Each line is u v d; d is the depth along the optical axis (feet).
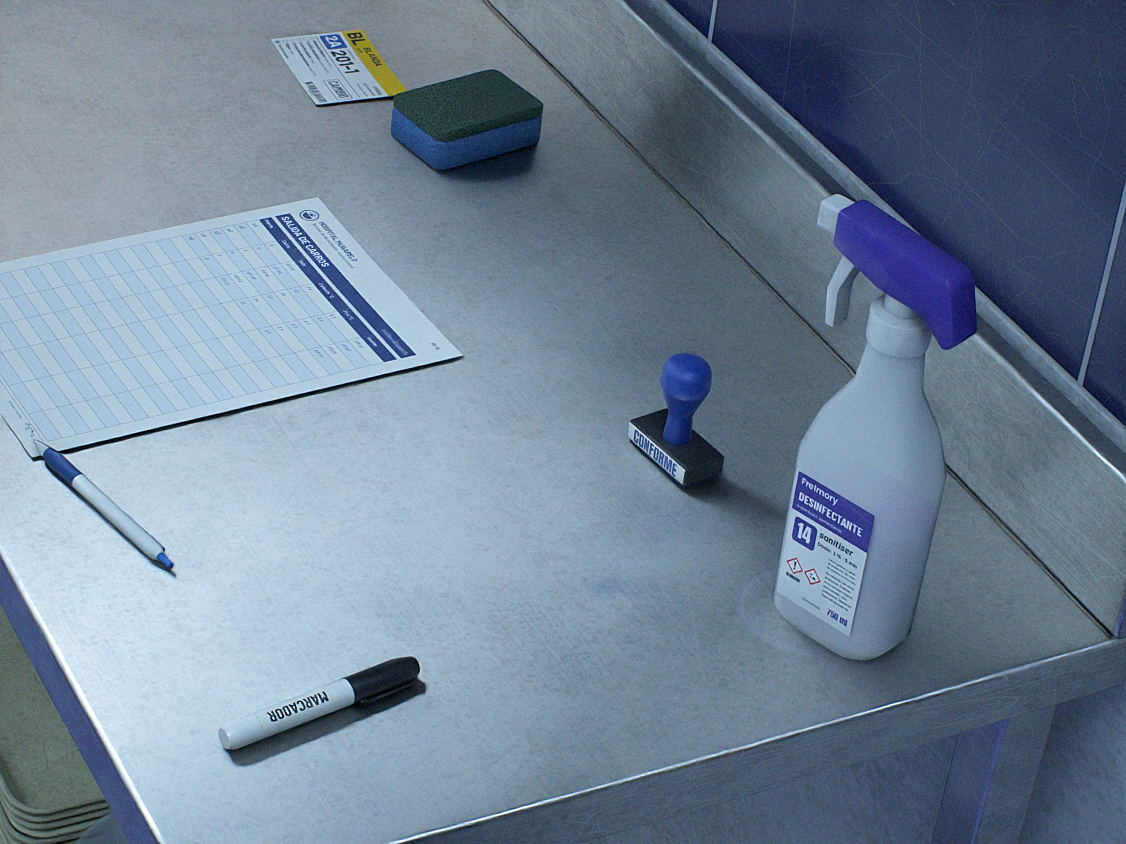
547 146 6.831
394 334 6.088
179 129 6.710
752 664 5.318
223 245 6.304
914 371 5.079
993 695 5.394
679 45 6.619
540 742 5.074
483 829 4.905
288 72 6.996
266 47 7.091
